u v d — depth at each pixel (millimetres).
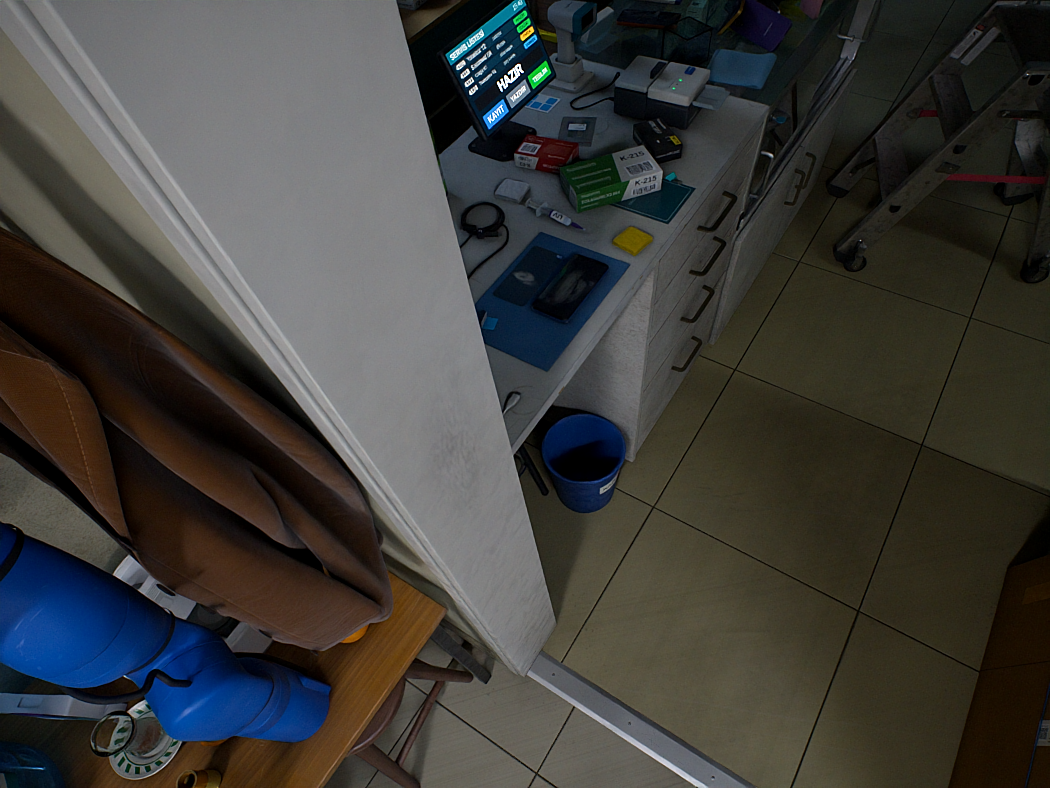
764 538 1781
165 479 492
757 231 1811
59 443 388
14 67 287
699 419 2013
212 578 567
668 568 1753
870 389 2028
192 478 467
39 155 372
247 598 611
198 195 288
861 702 1535
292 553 711
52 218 483
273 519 550
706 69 1304
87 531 976
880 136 2286
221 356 543
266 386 539
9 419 382
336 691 951
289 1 284
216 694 662
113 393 400
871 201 2514
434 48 2778
